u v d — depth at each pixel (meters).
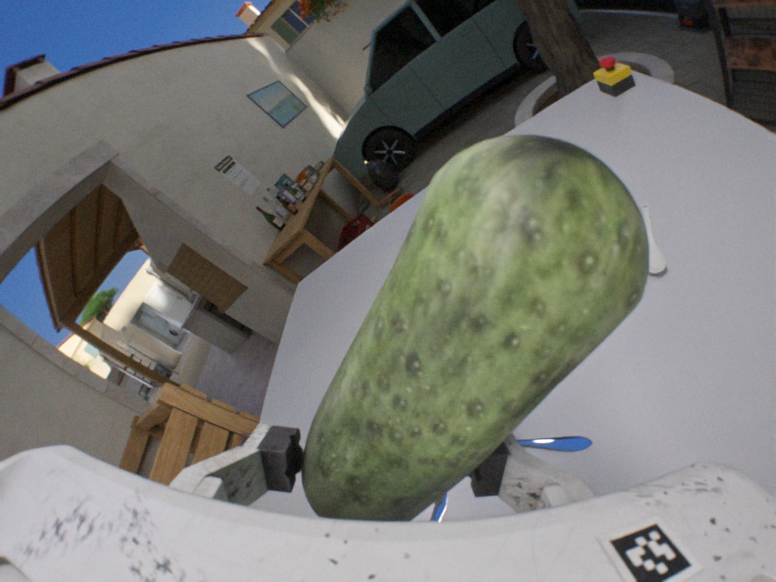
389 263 0.767
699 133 0.320
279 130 3.376
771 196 0.199
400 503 0.071
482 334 0.050
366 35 4.638
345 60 4.991
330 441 0.075
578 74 1.221
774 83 0.641
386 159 3.607
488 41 2.502
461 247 0.050
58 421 0.786
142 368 3.897
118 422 1.028
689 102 0.354
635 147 0.414
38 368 0.793
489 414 0.055
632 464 0.220
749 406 0.156
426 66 2.748
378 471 0.067
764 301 0.180
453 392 0.055
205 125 2.362
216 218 2.088
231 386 3.612
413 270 0.059
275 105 3.556
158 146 1.845
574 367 0.053
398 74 2.821
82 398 0.929
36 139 0.987
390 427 0.062
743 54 0.622
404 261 0.064
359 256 0.913
